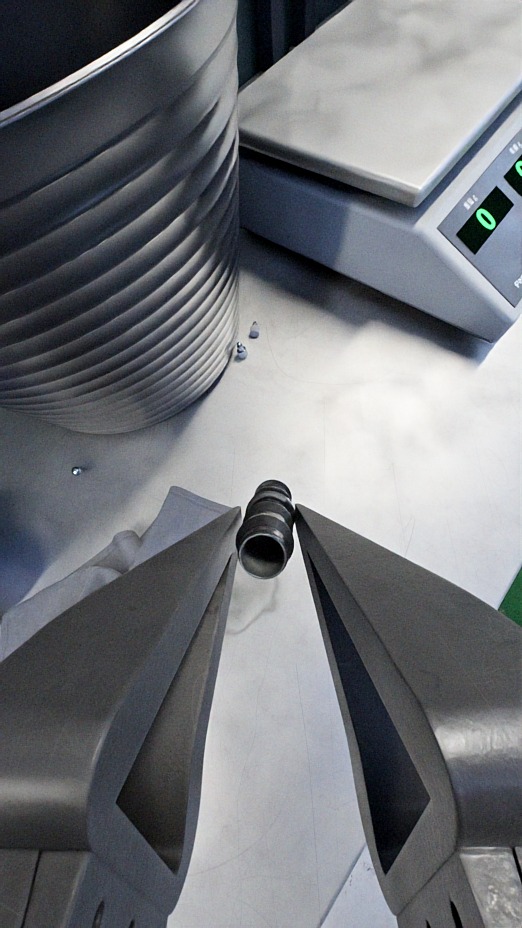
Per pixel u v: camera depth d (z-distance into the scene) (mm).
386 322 321
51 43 244
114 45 239
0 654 250
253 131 268
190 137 131
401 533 249
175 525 259
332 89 276
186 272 178
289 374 313
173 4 203
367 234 277
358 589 51
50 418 248
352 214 272
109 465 300
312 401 299
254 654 232
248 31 487
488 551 238
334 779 203
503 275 257
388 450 274
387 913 306
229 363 326
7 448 320
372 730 57
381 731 57
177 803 54
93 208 117
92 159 106
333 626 71
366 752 55
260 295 353
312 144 251
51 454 312
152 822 53
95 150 105
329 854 191
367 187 240
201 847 199
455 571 236
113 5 222
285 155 262
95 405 229
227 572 84
